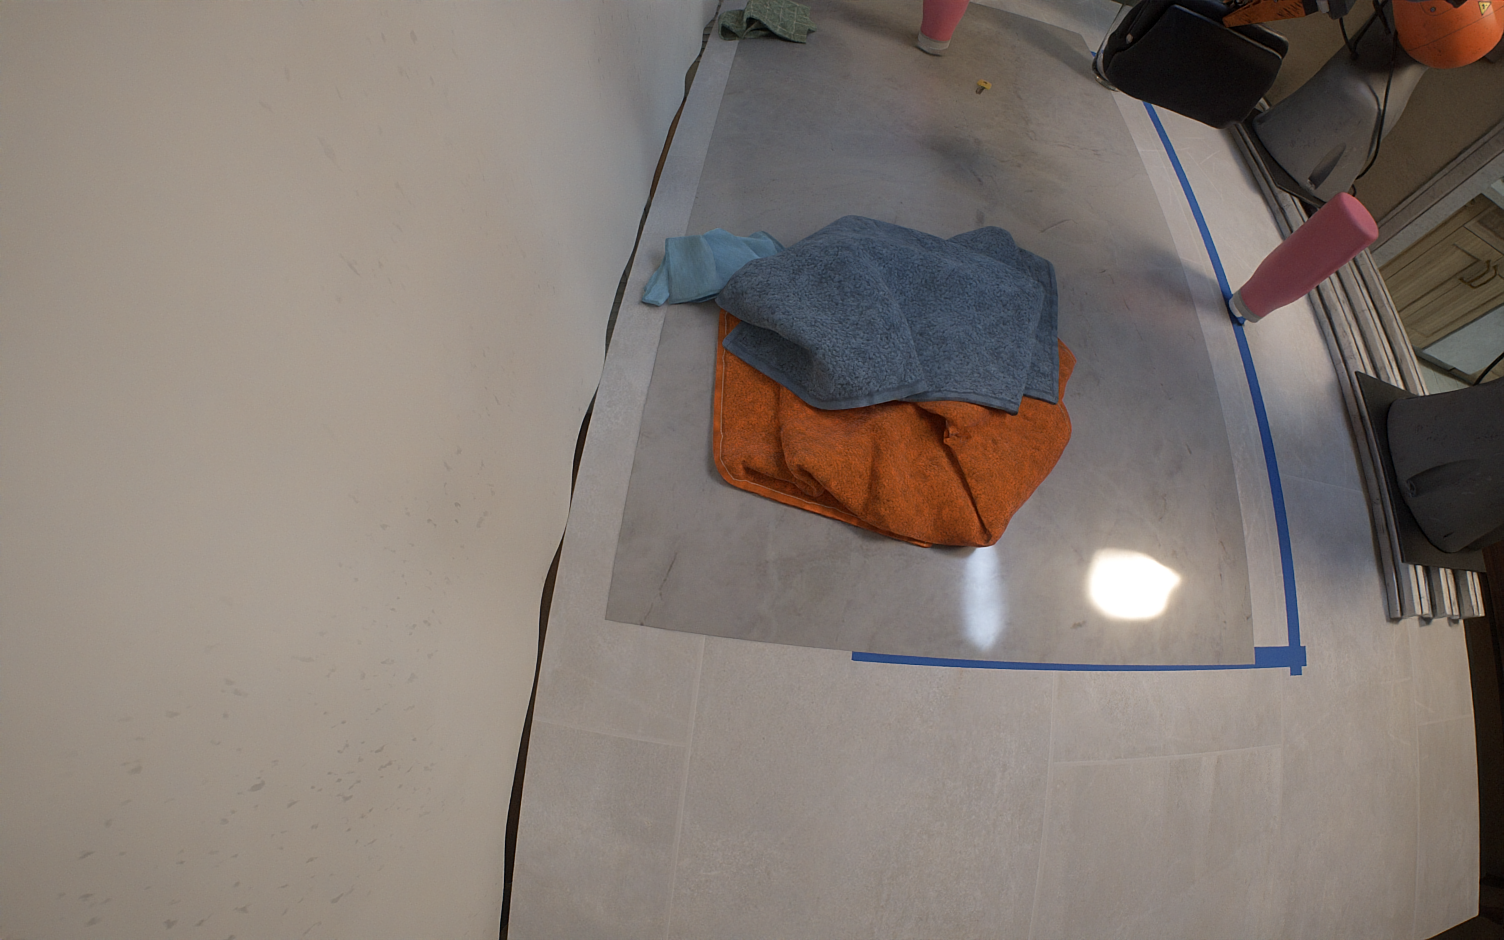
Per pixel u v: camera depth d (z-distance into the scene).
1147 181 0.661
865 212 0.589
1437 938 0.627
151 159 0.080
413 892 0.235
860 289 0.478
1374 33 0.451
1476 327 1.334
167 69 0.076
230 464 0.129
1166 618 0.449
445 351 0.248
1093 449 0.504
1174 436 0.515
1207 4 0.305
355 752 0.192
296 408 0.153
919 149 0.636
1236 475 0.505
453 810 0.286
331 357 0.165
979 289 0.502
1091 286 0.576
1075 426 0.511
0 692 0.057
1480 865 0.335
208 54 0.087
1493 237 0.978
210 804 0.113
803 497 0.470
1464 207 0.957
